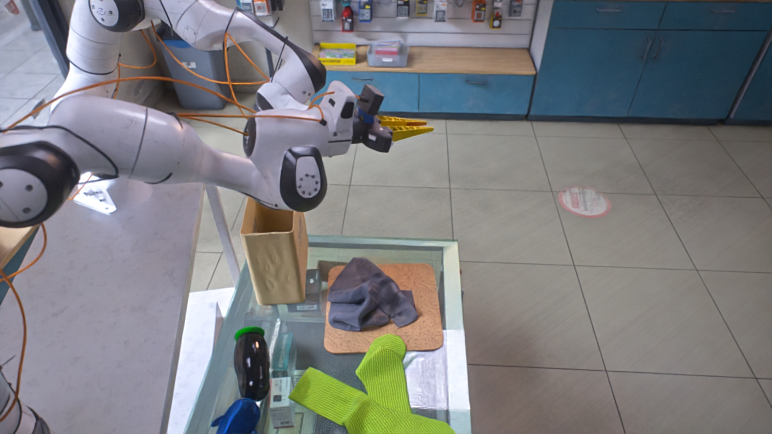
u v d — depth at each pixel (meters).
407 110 3.591
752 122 3.591
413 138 3.498
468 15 3.499
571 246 2.720
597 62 3.299
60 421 1.052
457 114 3.659
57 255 1.402
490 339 2.283
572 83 3.401
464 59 3.496
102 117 0.710
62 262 1.383
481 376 2.146
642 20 3.116
